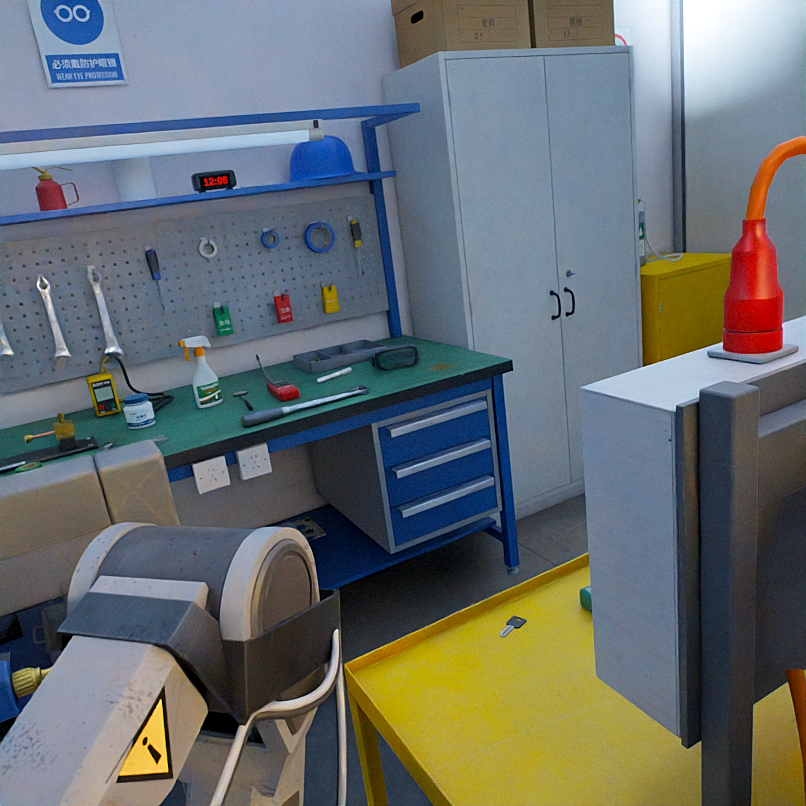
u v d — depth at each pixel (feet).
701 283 10.008
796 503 1.944
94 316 7.496
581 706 2.698
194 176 7.353
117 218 7.533
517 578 8.051
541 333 8.918
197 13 7.527
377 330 9.326
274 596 0.869
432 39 7.847
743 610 1.743
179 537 0.918
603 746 2.498
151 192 7.116
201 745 0.962
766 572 1.938
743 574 1.712
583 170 8.740
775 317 1.924
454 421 7.330
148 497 1.084
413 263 9.093
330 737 6.012
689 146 11.005
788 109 9.514
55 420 7.425
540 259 8.681
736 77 10.048
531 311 8.771
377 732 5.996
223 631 0.820
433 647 3.164
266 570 0.853
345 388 7.132
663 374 1.949
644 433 1.763
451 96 7.654
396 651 3.153
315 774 5.642
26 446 6.610
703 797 1.982
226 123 6.632
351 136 8.631
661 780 2.329
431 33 7.835
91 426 6.999
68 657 0.783
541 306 8.833
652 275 9.549
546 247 8.691
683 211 11.402
